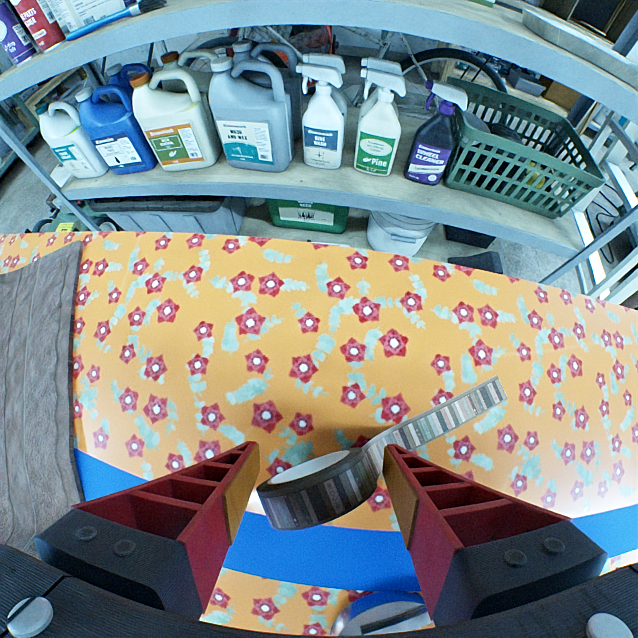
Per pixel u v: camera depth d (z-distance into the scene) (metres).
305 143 0.607
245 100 0.490
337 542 0.105
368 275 0.151
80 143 0.572
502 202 0.641
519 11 0.976
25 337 0.135
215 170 0.677
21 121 1.602
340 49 1.992
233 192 0.682
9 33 0.246
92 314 0.145
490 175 0.564
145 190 0.693
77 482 0.106
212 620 0.088
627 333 0.137
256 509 0.111
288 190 0.654
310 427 0.124
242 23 0.284
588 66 0.217
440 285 0.149
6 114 1.387
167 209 0.811
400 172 0.667
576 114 0.554
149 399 0.128
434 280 0.150
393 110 0.495
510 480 0.111
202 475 0.077
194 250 0.159
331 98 0.497
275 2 0.252
